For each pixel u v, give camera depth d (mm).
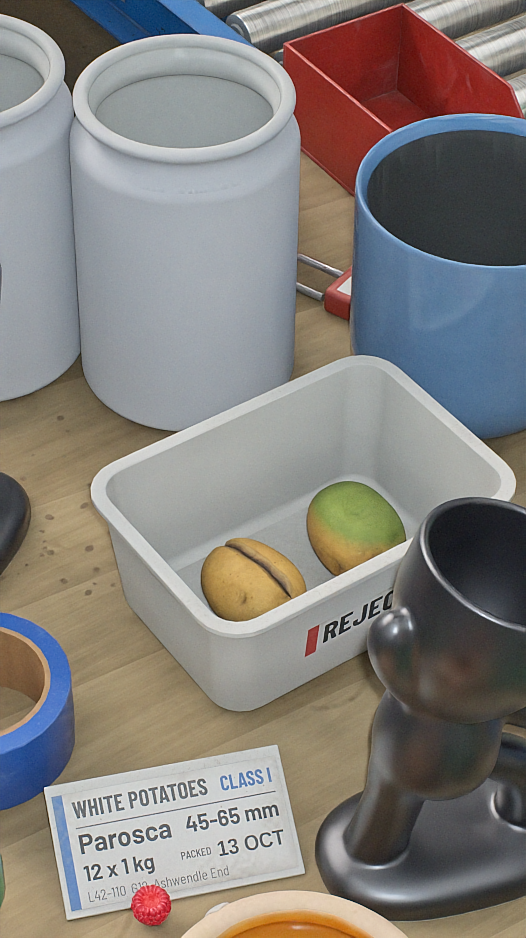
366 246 1202
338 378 1199
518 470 1265
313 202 1469
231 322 1224
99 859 1030
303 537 1216
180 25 2079
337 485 1186
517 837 1037
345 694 1130
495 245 1326
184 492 1172
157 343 1230
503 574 968
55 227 1236
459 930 1018
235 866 1037
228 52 1225
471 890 1020
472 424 1241
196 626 1077
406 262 1173
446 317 1184
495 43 1973
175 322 1216
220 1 2052
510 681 895
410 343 1211
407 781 967
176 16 2012
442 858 1027
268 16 2003
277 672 1100
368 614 1118
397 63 1554
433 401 1176
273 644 1076
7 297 1242
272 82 1206
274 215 1192
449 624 887
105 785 1045
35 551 1207
